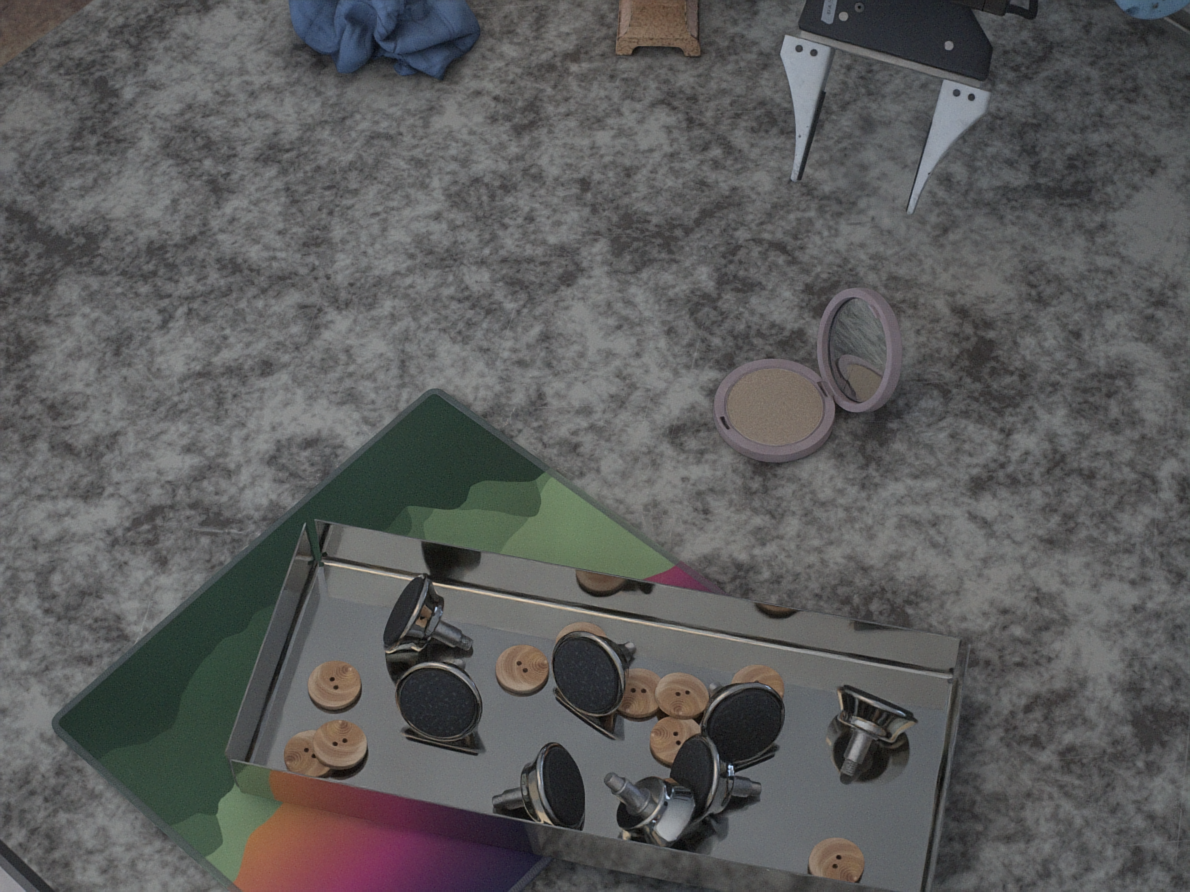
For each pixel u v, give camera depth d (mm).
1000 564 1303
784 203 1475
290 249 1461
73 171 1510
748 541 1317
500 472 1346
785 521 1325
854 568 1304
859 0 1306
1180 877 1179
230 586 1302
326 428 1373
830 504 1331
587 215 1472
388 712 1239
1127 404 1370
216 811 1215
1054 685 1253
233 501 1343
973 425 1363
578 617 1275
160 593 1304
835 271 1439
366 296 1435
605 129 1519
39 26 2921
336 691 1242
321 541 1283
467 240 1462
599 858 1171
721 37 1571
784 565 1306
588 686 1224
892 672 1252
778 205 1474
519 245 1458
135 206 1488
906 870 1179
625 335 1411
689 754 1189
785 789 1209
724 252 1450
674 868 1161
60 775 1233
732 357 1399
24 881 1215
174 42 1583
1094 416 1365
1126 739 1231
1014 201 1472
